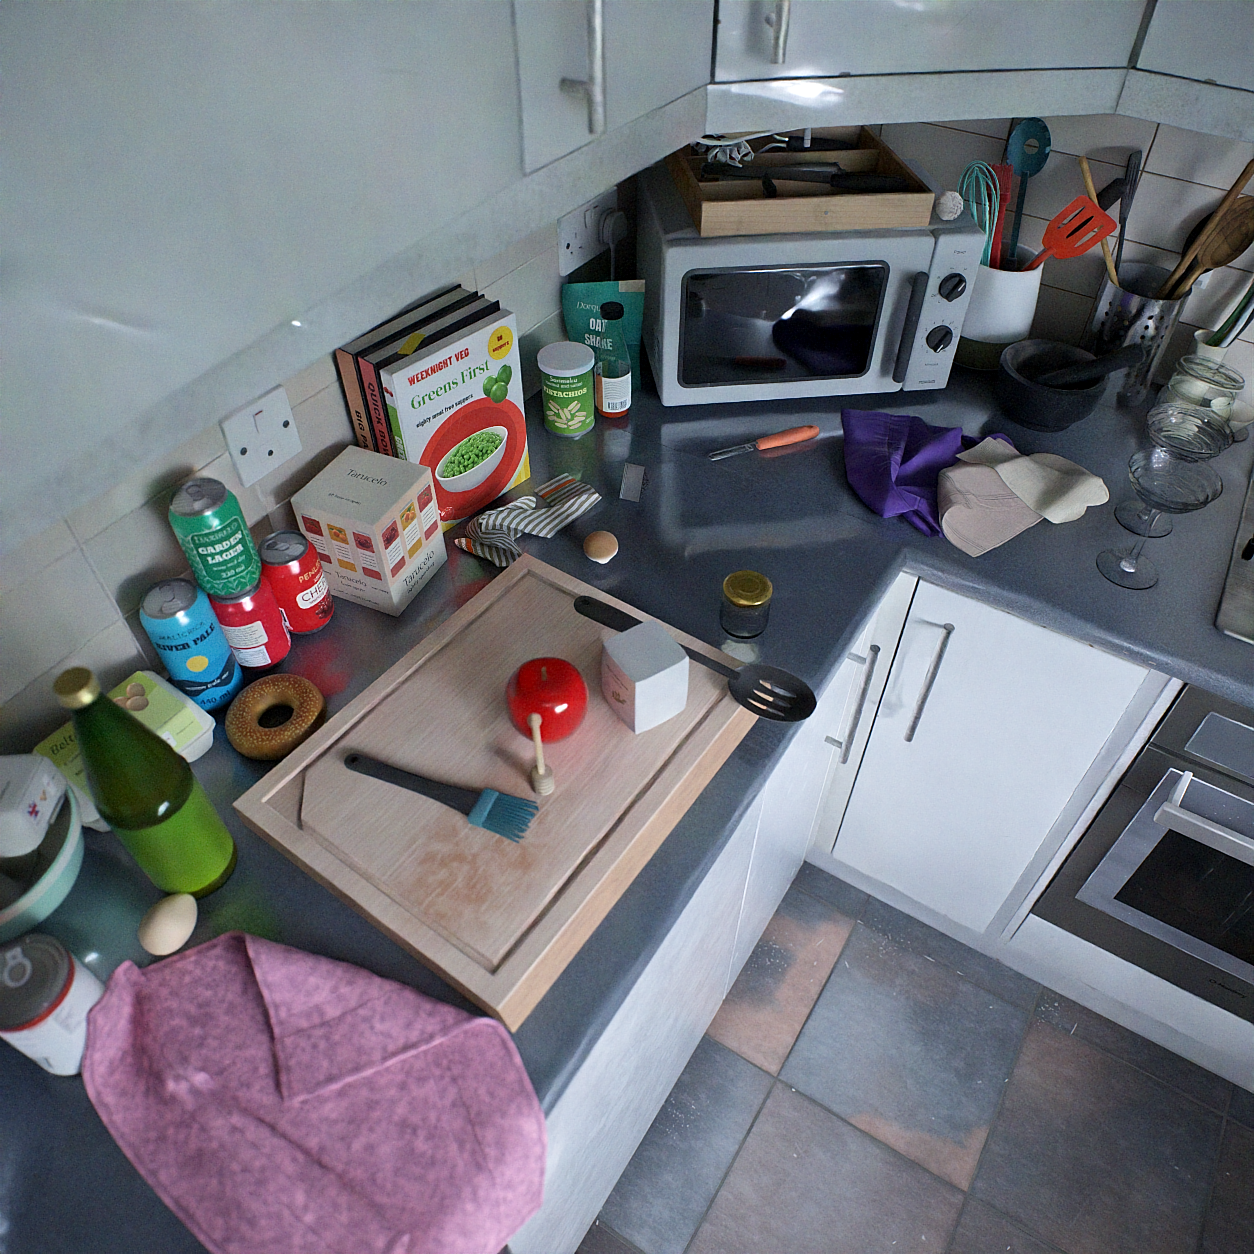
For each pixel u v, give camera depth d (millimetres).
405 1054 725
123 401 469
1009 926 1555
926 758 1405
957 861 1520
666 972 1000
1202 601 1100
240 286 509
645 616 1033
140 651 972
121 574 913
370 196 573
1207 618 1080
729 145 1268
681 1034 1279
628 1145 1284
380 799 865
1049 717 1220
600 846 836
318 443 1075
